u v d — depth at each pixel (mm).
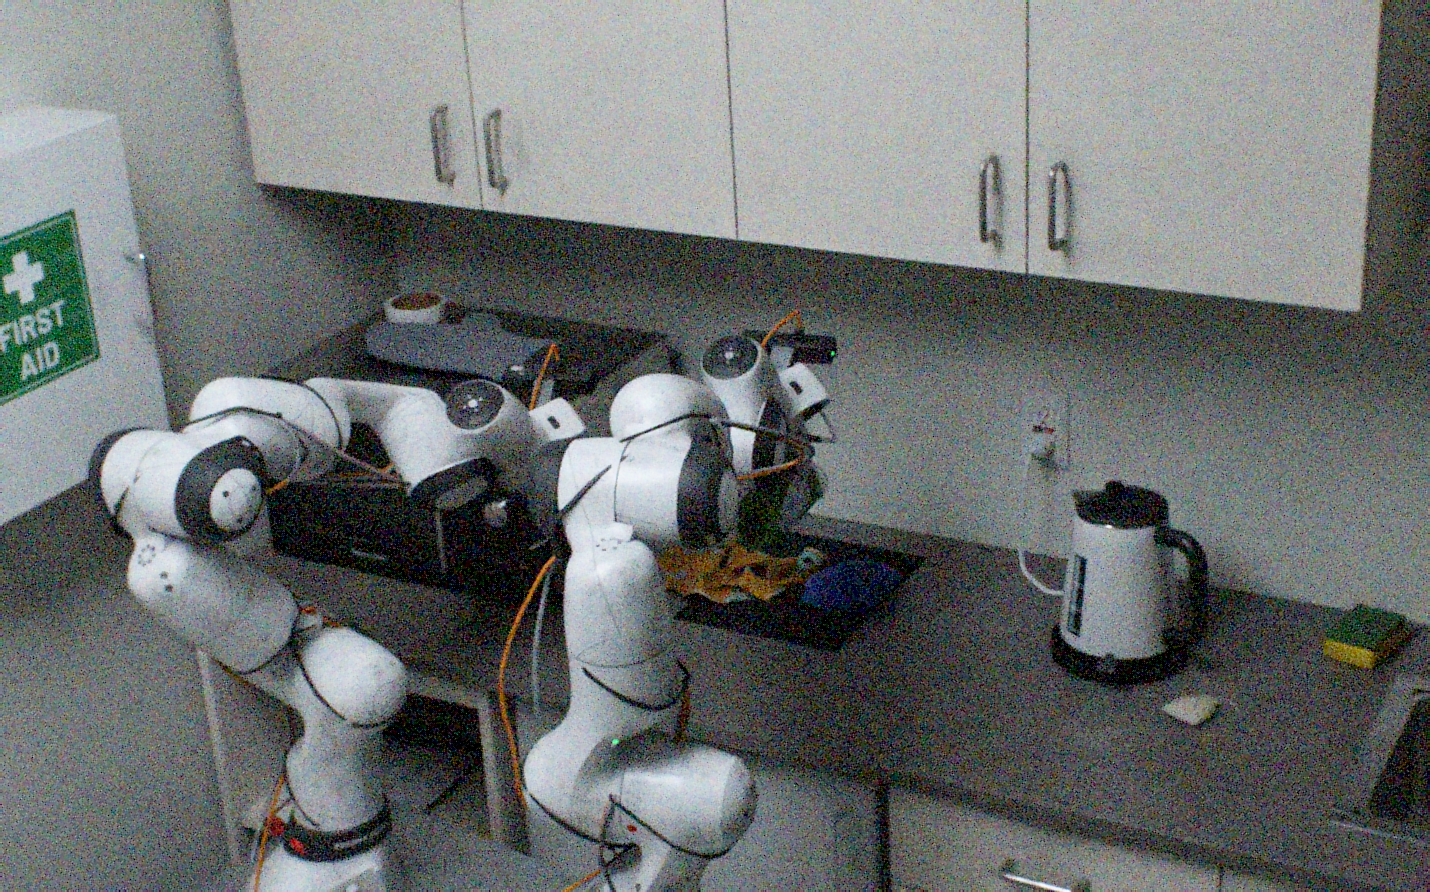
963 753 2719
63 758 3079
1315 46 2413
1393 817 2753
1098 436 3093
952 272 3106
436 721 3608
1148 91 2521
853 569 3113
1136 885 2611
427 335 3278
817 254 3201
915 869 2763
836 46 2689
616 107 2875
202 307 3193
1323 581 3013
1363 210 2455
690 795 2269
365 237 3507
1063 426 3108
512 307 3509
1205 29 2463
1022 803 2620
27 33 2830
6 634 2949
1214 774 2649
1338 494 2955
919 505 3280
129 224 2838
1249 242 2532
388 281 3578
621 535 2207
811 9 2687
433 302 3455
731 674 2930
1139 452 3072
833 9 2672
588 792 2294
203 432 2418
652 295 3369
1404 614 2975
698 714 2839
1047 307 3056
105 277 2813
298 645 2583
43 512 2975
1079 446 3114
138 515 2387
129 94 3004
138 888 3258
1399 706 2766
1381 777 2639
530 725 3019
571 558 2209
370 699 2528
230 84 3178
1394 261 2620
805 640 3003
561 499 2228
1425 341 2820
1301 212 2489
